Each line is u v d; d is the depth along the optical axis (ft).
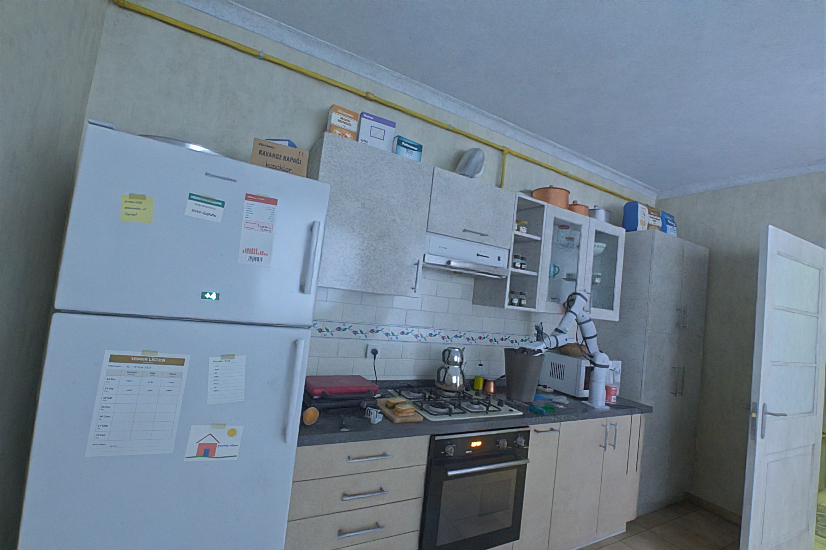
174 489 3.504
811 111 6.547
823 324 7.803
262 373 3.900
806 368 7.513
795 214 8.661
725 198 10.004
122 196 3.313
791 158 8.356
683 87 6.382
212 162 3.673
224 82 5.744
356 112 6.814
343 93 6.692
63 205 4.682
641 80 6.345
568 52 5.889
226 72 5.757
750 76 5.876
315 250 3.987
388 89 7.133
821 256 7.781
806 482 7.419
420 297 7.474
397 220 6.025
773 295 6.712
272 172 3.952
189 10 5.503
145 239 3.402
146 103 5.249
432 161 7.620
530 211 8.062
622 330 9.165
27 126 3.613
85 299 3.186
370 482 4.915
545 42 5.731
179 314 3.535
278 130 6.143
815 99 6.205
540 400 7.489
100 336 3.237
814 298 7.721
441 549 5.305
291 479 4.046
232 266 3.762
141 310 3.386
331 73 6.583
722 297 9.775
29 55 3.447
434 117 7.646
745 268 9.408
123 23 5.107
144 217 3.395
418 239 6.216
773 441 6.699
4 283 3.627
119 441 3.296
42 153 3.978
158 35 5.313
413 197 6.171
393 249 5.989
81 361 3.171
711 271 10.084
